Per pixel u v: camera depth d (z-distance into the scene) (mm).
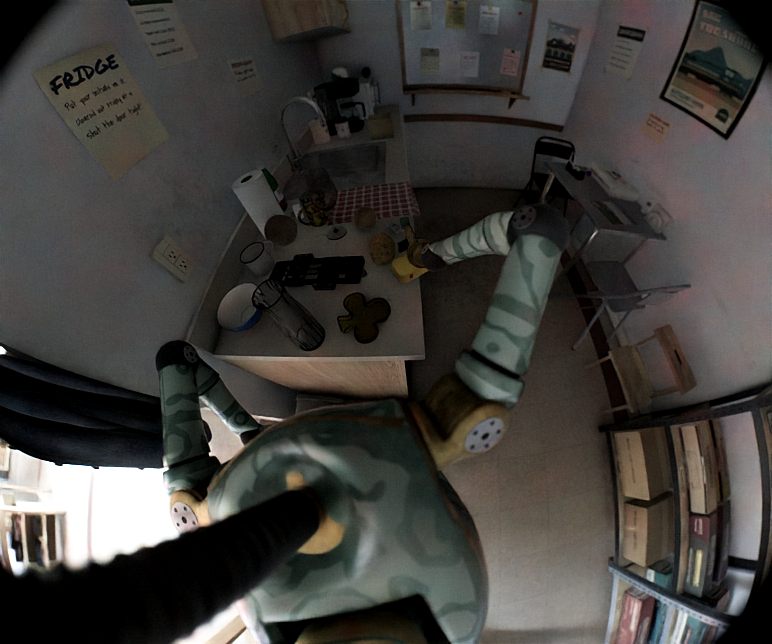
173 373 248
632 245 1102
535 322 199
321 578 116
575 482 934
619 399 1101
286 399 961
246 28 441
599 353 1271
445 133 1748
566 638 425
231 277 633
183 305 465
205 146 469
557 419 1130
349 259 615
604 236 1364
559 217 191
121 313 298
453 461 198
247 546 72
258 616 89
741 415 348
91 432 210
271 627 87
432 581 107
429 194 2232
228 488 153
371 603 99
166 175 369
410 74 1283
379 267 627
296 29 591
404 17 887
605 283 1029
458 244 328
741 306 401
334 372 660
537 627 526
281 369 653
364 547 126
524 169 1984
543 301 200
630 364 977
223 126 517
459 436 193
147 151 300
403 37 1019
